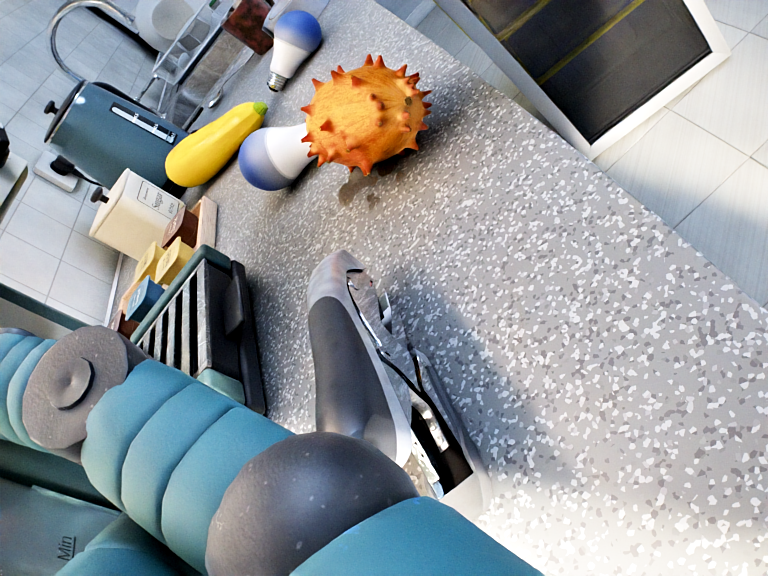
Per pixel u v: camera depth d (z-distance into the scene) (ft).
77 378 0.215
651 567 0.574
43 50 4.486
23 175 1.331
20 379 0.229
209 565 0.166
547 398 0.782
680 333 0.681
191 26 4.947
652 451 0.638
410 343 1.048
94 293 2.909
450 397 0.915
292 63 2.357
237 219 2.067
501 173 1.086
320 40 2.361
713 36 4.260
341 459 0.170
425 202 1.229
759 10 4.403
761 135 3.927
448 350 0.969
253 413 0.199
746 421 0.574
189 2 4.825
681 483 0.596
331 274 0.976
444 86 1.412
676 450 0.618
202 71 4.909
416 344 1.035
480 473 0.774
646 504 0.613
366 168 1.325
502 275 0.958
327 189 1.621
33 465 1.196
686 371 0.653
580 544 0.647
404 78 1.204
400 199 1.308
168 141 2.838
